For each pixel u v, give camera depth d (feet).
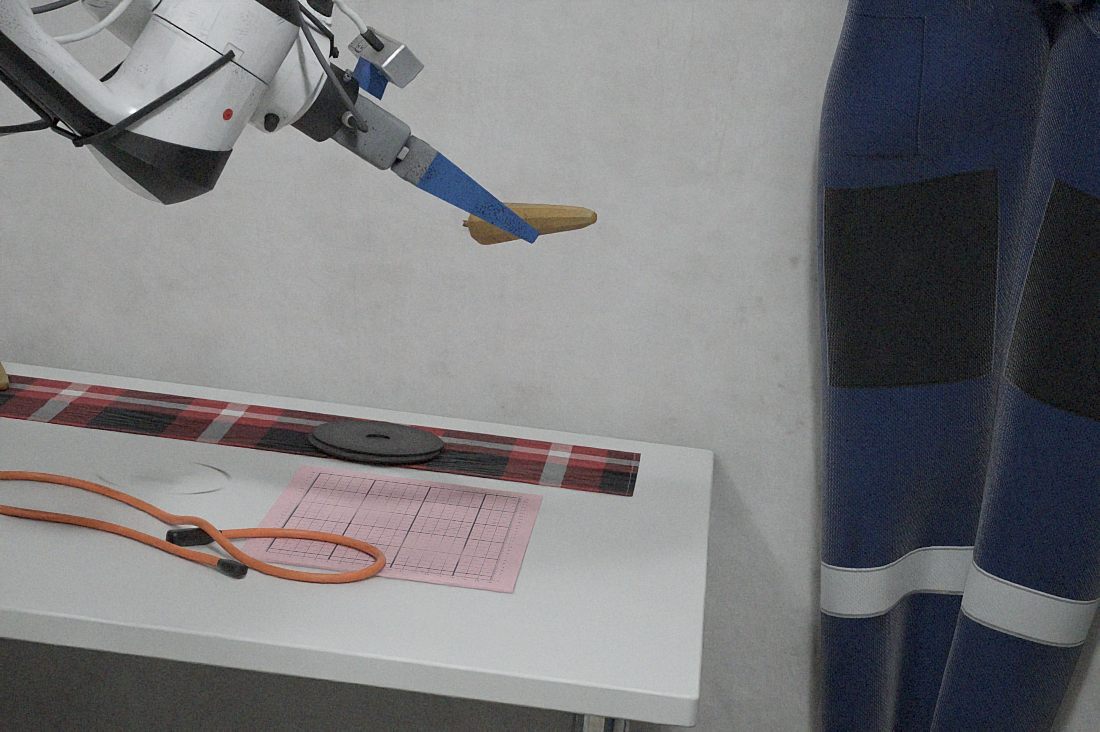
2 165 8.338
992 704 8.063
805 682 8.479
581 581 6.708
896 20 7.715
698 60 8.096
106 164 5.796
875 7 7.677
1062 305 7.763
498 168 8.214
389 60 6.201
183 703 8.662
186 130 5.744
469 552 6.823
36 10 5.808
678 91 8.120
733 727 8.529
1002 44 7.632
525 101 8.164
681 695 5.908
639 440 8.358
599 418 8.353
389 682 5.952
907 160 7.785
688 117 8.134
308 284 8.338
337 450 7.696
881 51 7.713
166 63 5.732
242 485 7.269
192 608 6.130
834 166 7.826
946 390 7.904
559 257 8.257
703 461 8.165
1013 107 7.742
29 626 5.993
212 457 7.537
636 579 6.782
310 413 8.202
